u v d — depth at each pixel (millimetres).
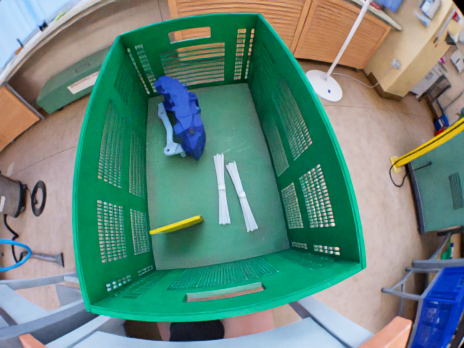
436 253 576
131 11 735
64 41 662
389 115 1143
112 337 201
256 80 485
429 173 705
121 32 875
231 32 376
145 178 474
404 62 729
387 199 909
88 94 1110
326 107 1093
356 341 115
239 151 511
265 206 468
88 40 793
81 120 1031
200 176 488
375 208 891
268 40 324
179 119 380
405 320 79
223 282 259
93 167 235
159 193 471
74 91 967
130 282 271
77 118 1038
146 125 527
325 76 1099
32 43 341
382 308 677
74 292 500
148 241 415
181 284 274
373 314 672
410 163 898
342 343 131
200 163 498
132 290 233
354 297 730
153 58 409
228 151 510
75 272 705
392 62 848
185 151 469
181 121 378
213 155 506
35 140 990
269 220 458
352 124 1065
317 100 235
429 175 707
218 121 539
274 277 234
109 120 295
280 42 281
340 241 219
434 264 501
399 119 1148
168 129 476
